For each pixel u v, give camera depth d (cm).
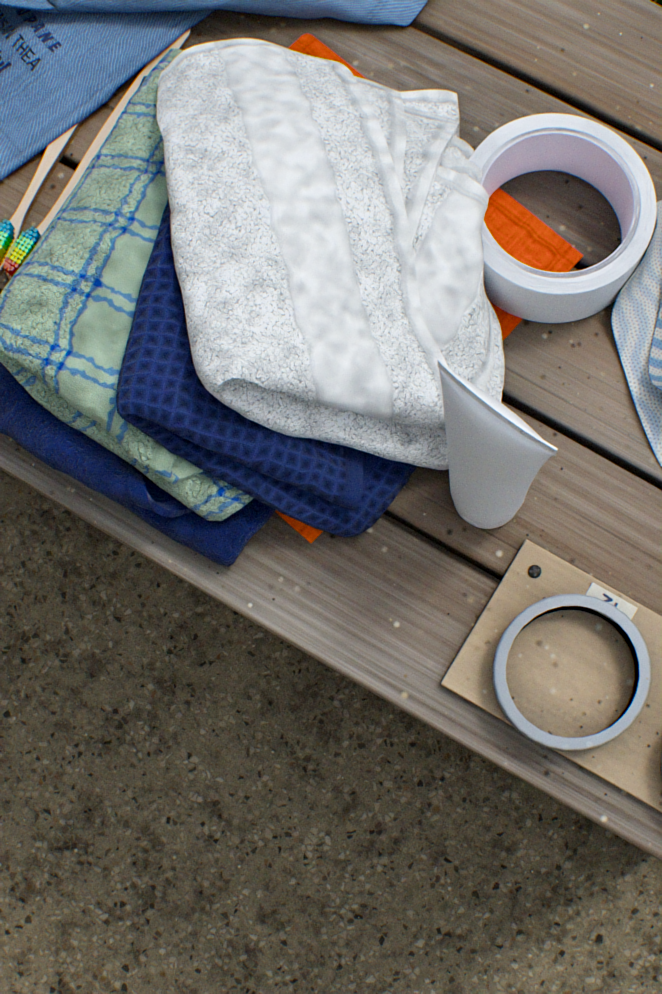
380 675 71.8
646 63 76.8
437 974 138.1
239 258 65.3
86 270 69.1
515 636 69.1
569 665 70.4
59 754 145.3
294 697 144.5
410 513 73.1
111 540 149.1
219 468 68.8
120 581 148.2
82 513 74.6
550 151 73.5
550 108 76.7
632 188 70.6
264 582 73.1
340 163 67.7
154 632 146.9
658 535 71.9
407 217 68.5
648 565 71.6
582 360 73.9
